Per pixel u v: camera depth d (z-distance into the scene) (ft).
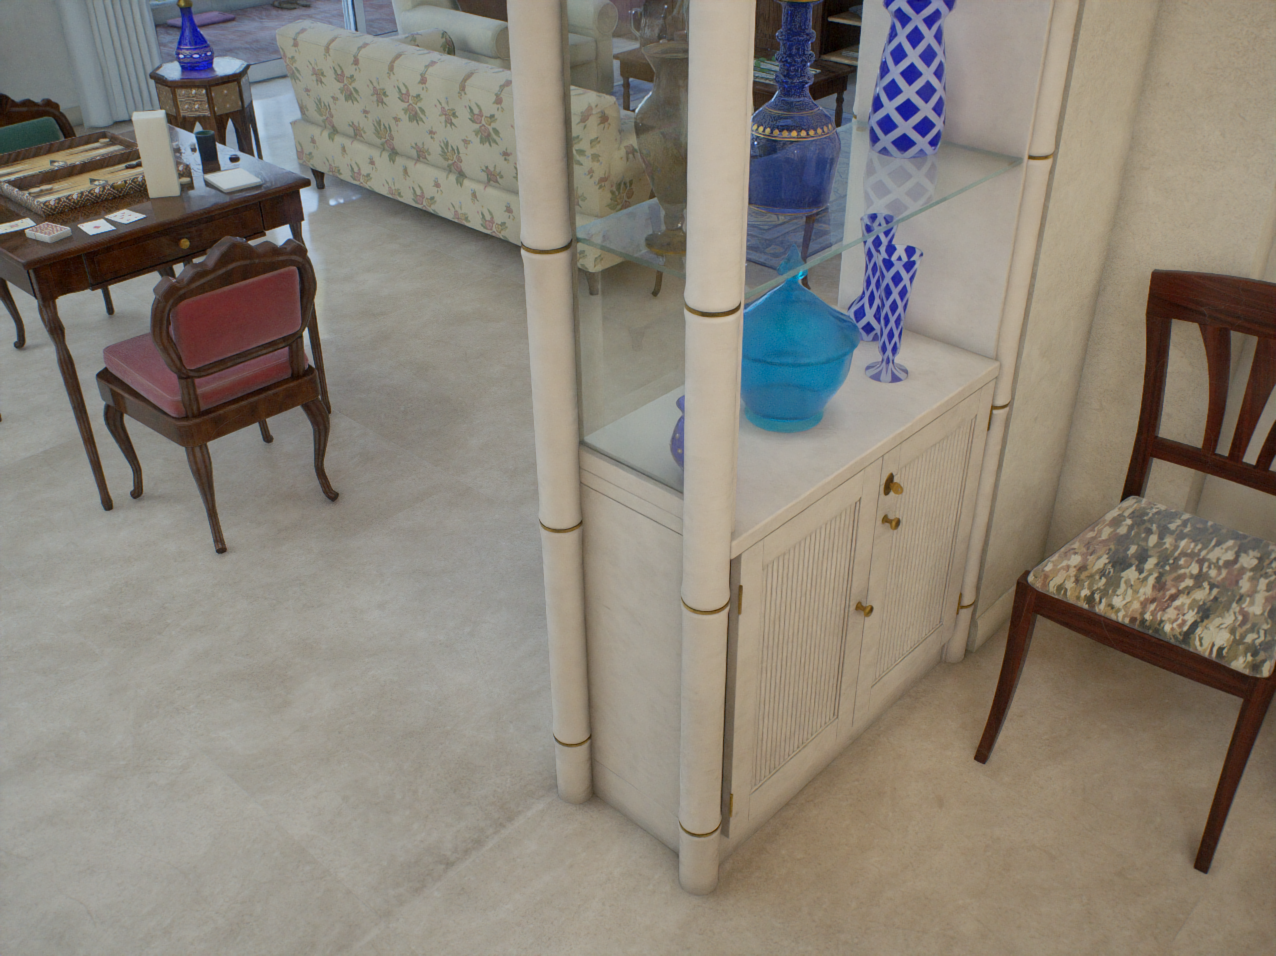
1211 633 6.964
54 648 9.276
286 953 6.999
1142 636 7.129
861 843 7.633
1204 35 7.302
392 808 7.908
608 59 20.439
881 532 7.294
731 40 4.651
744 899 7.285
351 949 7.017
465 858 7.561
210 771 8.195
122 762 8.272
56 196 10.566
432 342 13.639
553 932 7.102
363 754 8.315
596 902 7.277
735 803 7.172
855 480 6.789
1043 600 7.500
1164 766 8.158
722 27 4.618
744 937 7.062
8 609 9.681
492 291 14.799
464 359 13.280
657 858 7.548
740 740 6.916
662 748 7.204
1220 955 6.934
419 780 8.111
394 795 8.001
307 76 16.654
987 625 9.151
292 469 11.409
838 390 7.345
